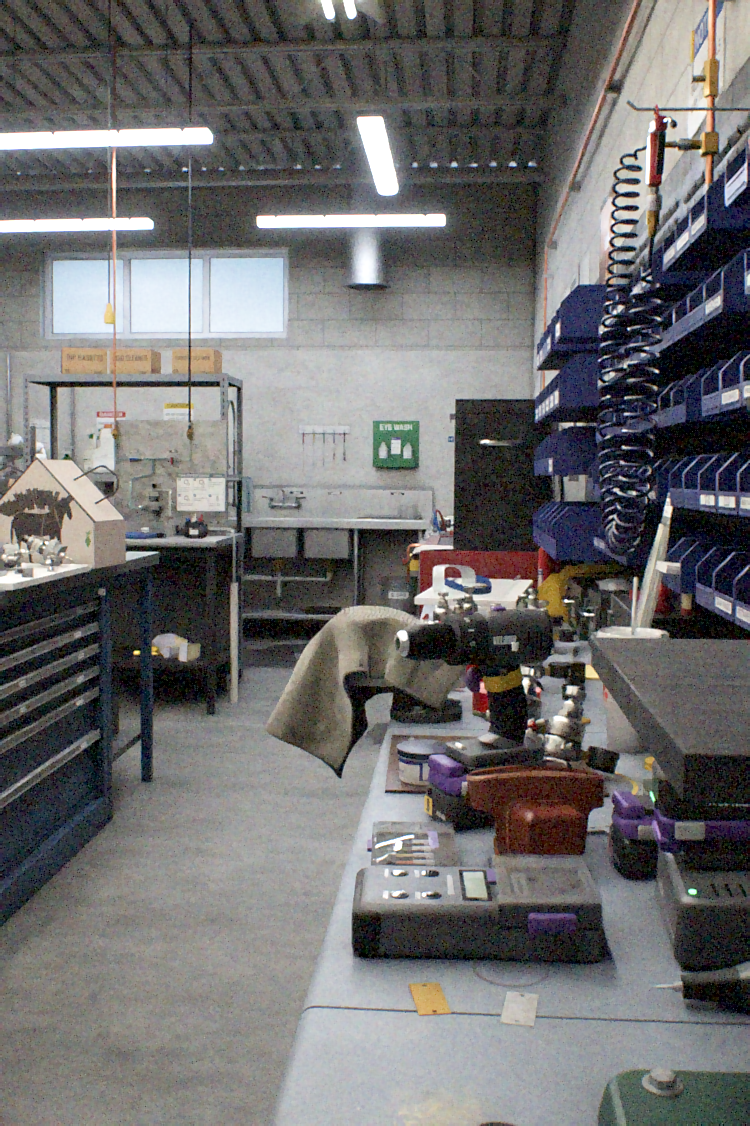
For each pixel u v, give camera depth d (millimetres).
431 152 7280
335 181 7362
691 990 821
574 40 5311
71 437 8554
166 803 4014
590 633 2596
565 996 843
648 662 609
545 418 3219
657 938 952
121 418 8509
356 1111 685
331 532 7896
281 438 8421
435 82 6400
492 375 8254
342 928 970
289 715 1834
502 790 1123
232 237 8332
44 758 3283
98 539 3519
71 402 8505
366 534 8428
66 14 5466
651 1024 799
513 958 903
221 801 4048
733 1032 786
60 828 3404
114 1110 2049
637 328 1700
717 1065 741
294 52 5863
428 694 1802
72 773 3515
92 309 8583
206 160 8053
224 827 3748
